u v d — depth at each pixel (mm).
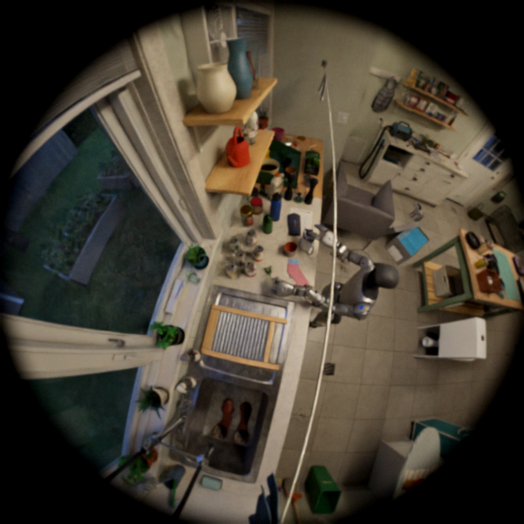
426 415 1336
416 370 1578
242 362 878
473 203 2522
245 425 884
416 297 1939
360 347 1734
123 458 415
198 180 652
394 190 2686
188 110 461
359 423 1397
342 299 1037
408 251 1909
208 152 688
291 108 1499
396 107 1769
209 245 1016
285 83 1266
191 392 827
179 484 549
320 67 1058
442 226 2430
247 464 727
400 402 1447
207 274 972
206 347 909
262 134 901
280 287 917
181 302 885
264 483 614
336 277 2058
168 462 641
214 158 759
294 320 998
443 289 1594
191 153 547
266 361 884
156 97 321
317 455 1277
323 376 1629
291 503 885
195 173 615
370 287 816
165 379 727
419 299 1926
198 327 974
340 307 878
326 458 1256
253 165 776
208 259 963
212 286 1071
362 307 809
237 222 1259
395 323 1821
